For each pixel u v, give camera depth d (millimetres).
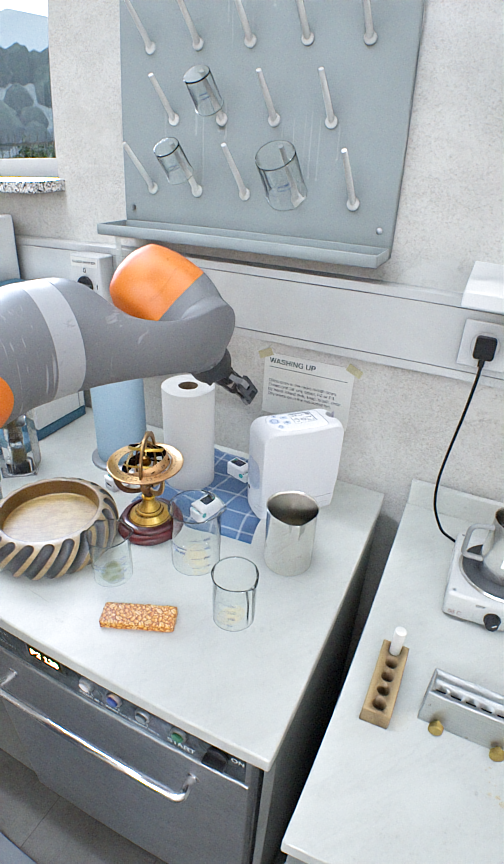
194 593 839
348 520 1029
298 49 808
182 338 599
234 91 885
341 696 684
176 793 726
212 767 667
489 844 509
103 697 769
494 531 783
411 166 837
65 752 986
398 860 499
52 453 1198
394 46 746
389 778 583
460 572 829
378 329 942
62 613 786
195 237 938
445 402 991
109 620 763
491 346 835
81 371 539
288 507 915
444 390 981
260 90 865
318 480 1013
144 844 1067
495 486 1019
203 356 642
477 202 816
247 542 954
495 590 783
